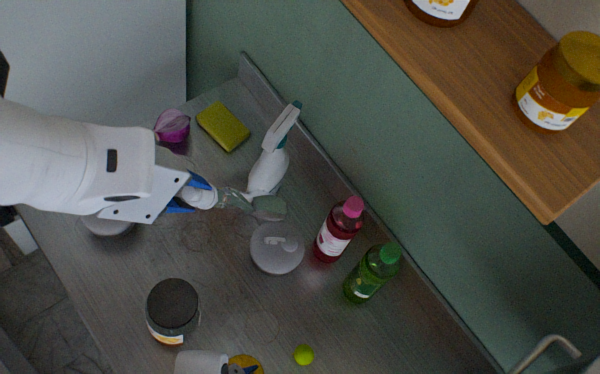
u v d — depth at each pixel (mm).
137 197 535
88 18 1173
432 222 1013
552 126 552
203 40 1438
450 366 1129
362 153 1089
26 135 466
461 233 960
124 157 529
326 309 1135
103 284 1080
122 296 1076
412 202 1033
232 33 1286
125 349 1036
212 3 1293
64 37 1172
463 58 597
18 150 459
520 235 844
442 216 980
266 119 1303
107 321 1052
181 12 1346
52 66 1217
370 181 1117
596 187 692
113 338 1041
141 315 1067
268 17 1122
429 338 1146
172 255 1127
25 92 1227
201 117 1250
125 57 1346
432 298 1117
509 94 587
